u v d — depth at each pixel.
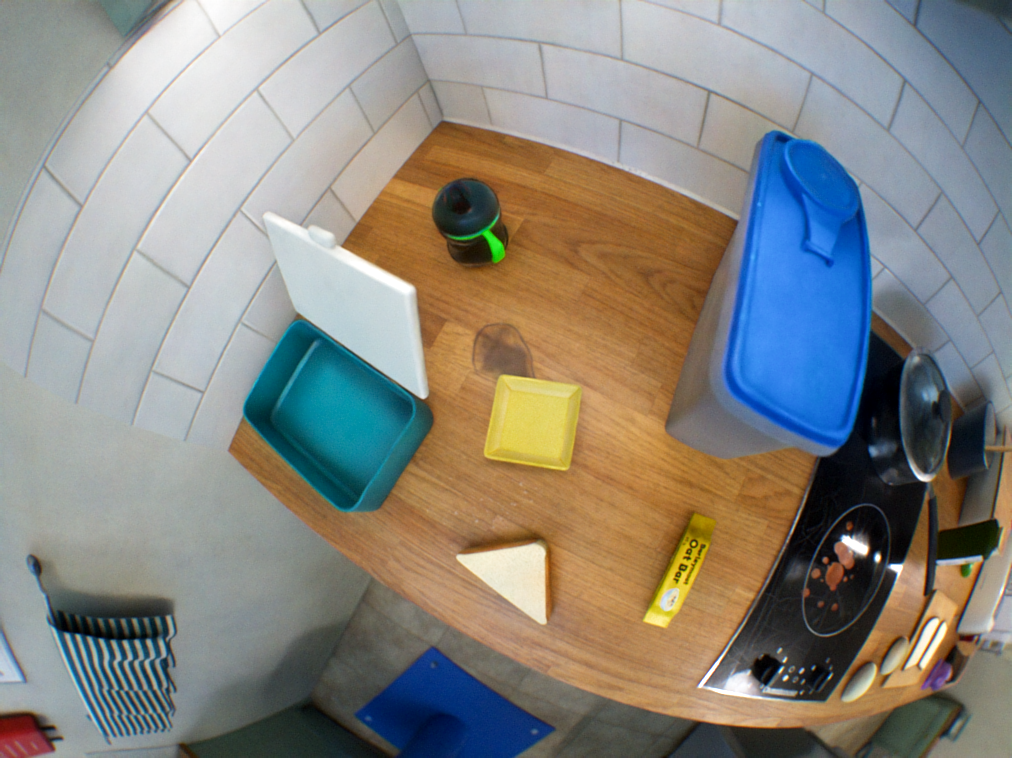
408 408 0.484
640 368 0.460
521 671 1.160
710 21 0.236
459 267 0.527
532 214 0.532
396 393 0.491
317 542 0.884
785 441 0.212
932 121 0.092
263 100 0.319
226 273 0.405
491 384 0.481
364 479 0.470
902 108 0.130
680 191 0.510
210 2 0.148
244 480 0.583
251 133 0.334
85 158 0.142
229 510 0.566
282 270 0.412
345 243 0.569
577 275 0.500
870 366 0.399
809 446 0.203
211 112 0.268
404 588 0.434
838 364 0.205
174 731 0.361
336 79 0.388
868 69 0.132
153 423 0.368
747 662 0.336
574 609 0.402
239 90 0.281
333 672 1.229
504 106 0.529
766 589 0.361
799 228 0.232
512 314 0.499
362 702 1.179
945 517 0.290
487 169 0.565
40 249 0.129
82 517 0.256
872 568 0.324
